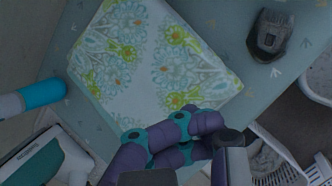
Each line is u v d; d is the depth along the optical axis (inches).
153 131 4.48
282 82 10.25
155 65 10.69
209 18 10.71
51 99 13.76
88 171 17.59
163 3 10.68
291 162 34.39
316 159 40.14
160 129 4.55
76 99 15.29
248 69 10.69
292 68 9.92
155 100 11.10
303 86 31.12
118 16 10.71
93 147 15.96
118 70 11.67
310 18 9.07
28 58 15.78
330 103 30.20
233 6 10.15
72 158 16.51
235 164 3.66
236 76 10.56
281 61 10.02
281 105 41.86
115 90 11.94
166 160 4.80
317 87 30.29
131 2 10.20
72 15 13.57
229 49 10.77
